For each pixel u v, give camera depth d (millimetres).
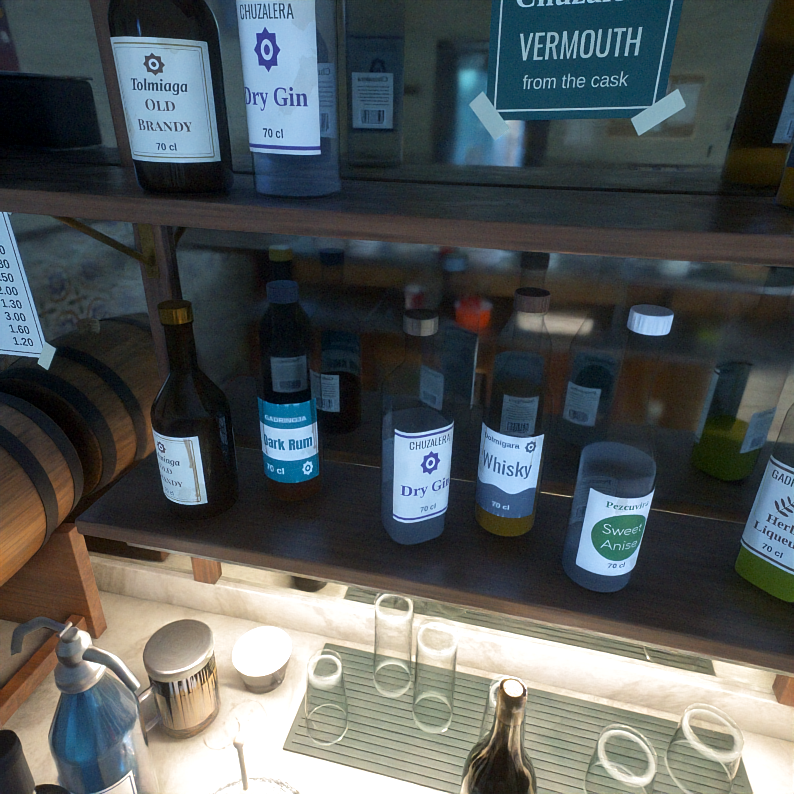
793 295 624
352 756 820
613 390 712
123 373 875
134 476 794
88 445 954
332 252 719
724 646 572
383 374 775
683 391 693
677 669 871
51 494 871
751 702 850
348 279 729
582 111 594
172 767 812
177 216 512
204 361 832
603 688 905
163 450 672
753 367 664
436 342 738
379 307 736
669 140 589
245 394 840
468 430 781
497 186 643
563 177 625
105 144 728
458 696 905
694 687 863
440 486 652
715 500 743
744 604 614
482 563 656
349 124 651
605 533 582
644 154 599
